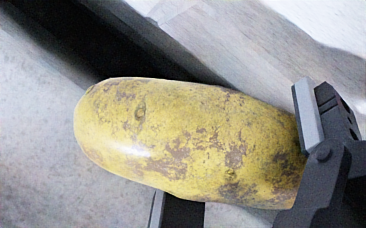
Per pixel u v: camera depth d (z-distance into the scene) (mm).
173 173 154
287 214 112
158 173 156
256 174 150
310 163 125
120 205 395
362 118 222
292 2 150
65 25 1193
